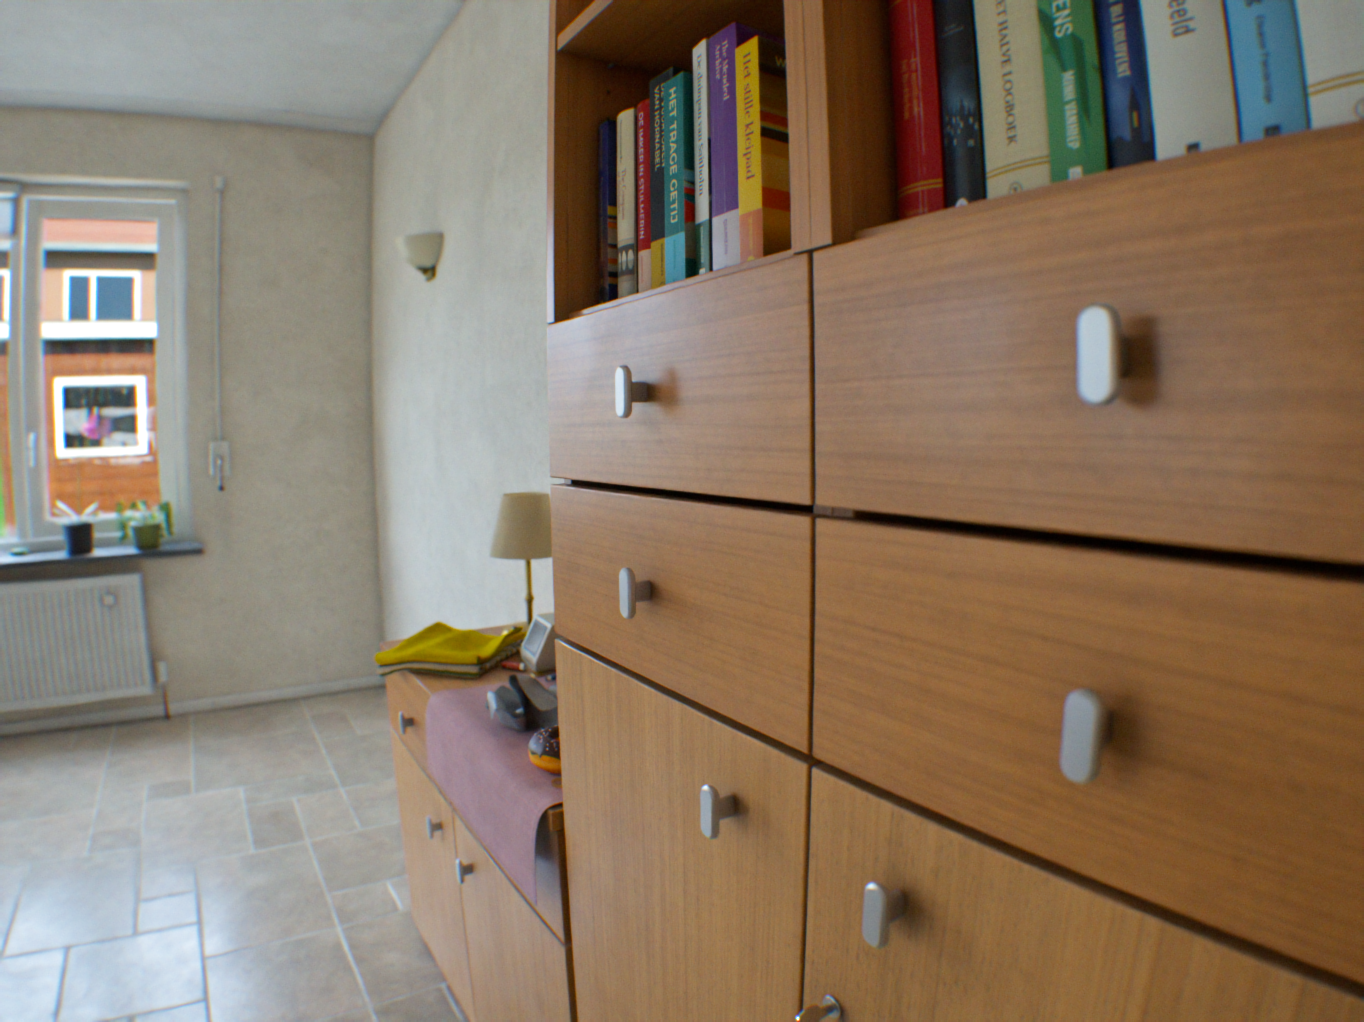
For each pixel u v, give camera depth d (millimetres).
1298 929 259
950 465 410
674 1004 686
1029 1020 368
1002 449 382
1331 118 275
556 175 803
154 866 1903
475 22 2243
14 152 2590
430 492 2769
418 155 2788
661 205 740
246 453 3242
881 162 496
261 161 3175
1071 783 353
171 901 1750
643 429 671
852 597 476
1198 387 297
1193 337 297
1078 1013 344
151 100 2758
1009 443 378
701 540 607
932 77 462
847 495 475
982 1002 395
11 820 2033
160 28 2223
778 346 520
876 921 432
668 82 698
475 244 2262
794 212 500
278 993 1461
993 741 392
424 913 1566
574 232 819
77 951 1487
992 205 394
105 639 2847
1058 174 395
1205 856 295
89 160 2766
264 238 3216
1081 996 343
